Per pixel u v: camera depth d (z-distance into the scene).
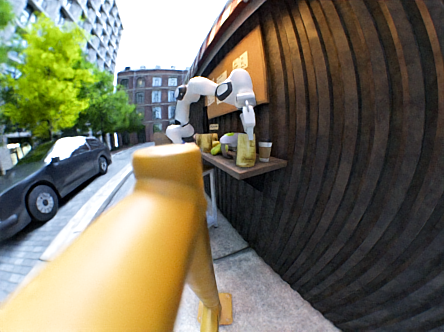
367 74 0.125
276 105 0.531
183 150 0.094
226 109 0.933
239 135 0.427
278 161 0.505
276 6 0.249
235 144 0.560
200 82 0.535
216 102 1.082
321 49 0.217
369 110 0.163
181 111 0.775
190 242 0.068
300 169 0.456
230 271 0.685
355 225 0.215
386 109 0.105
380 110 0.124
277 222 0.629
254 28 0.419
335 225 0.303
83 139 1.890
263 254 0.762
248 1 0.300
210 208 1.582
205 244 0.134
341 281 0.193
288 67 0.394
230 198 1.162
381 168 0.148
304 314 0.230
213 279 0.179
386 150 0.130
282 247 0.582
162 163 0.081
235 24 0.541
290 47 0.324
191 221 0.081
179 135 0.857
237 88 0.387
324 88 0.279
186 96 0.659
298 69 0.344
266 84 0.511
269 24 0.342
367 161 0.196
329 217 0.323
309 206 0.419
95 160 2.307
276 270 0.594
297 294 0.385
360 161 0.223
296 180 0.481
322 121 0.328
